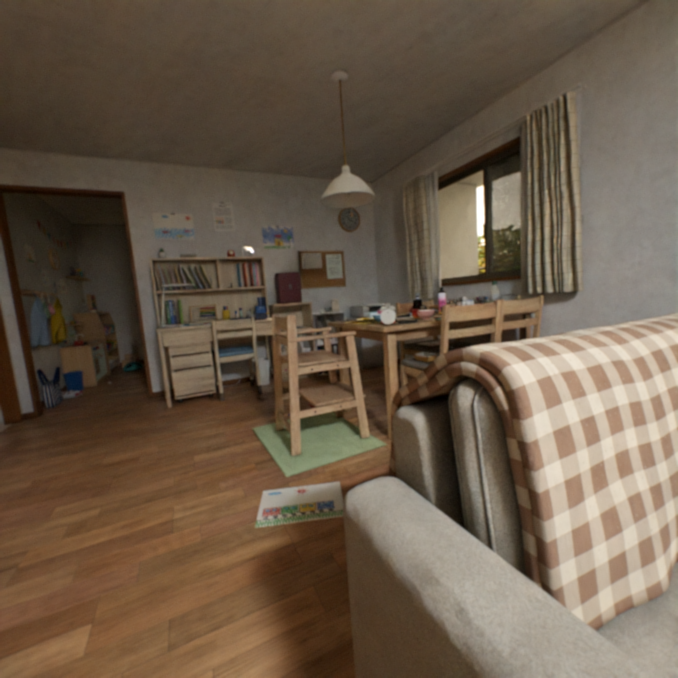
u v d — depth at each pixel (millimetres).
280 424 2364
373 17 1827
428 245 3451
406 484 637
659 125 1843
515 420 444
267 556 1207
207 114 2630
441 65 2256
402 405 687
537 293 2487
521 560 481
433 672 391
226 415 2798
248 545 1269
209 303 3689
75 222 5364
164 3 1653
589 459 473
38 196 4109
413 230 3598
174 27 1798
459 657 346
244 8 1714
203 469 1892
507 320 2445
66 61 1981
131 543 1327
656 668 427
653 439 543
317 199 4159
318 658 852
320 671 822
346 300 4439
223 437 2333
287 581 1093
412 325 1989
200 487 1704
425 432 581
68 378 4029
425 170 3351
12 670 877
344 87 2417
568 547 442
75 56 1948
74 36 1809
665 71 1797
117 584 1131
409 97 2599
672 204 1832
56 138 2821
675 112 1780
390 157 3713
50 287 4147
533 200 2409
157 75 2155
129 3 1640
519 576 398
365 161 3773
